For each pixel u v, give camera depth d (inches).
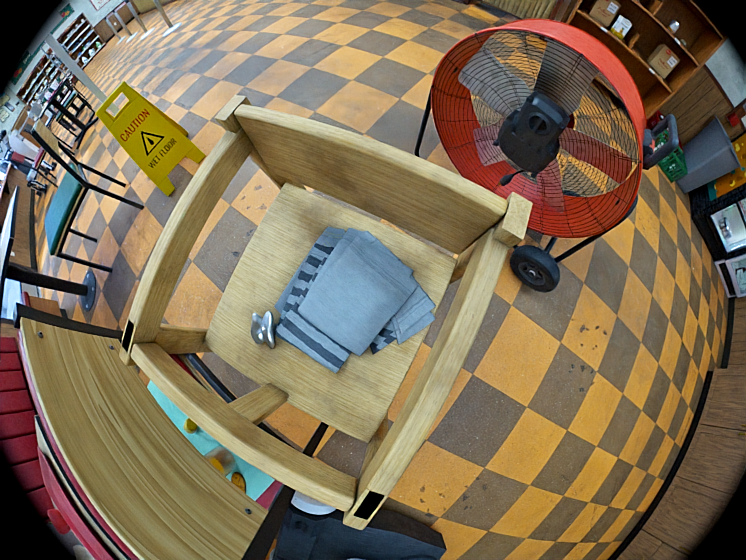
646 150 12.08
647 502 23.69
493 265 8.66
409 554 21.82
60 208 19.65
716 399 21.10
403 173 8.46
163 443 7.48
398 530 23.50
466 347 8.12
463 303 8.48
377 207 12.25
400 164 8.13
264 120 8.60
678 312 35.35
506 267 36.98
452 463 31.14
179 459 7.49
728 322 33.09
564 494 28.53
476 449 31.55
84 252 36.90
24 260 28.16
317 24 50.65
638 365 33.34
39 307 22.22
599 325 35.15
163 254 8.69
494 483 30.10
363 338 14.22
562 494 28.57
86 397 4.91
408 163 8.08
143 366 7.65
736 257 26.04
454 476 30.64
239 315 15.15
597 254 37.71
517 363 34.17
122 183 38.90
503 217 8.04
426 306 15.16
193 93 45.52
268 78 45.14
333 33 49.12
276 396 12.93
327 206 16.60
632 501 25.11
